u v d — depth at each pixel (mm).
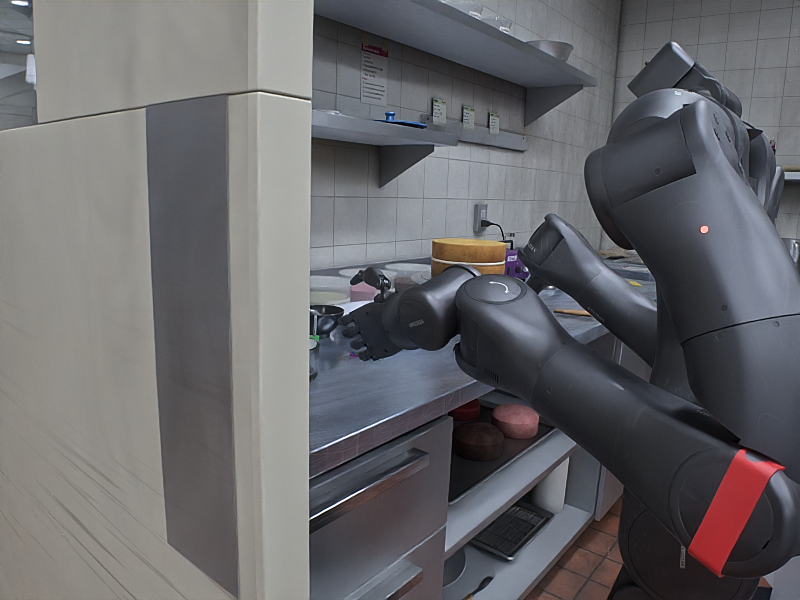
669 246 414
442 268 1482
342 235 1792
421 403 944
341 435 808
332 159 1709
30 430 673
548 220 966
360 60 1735
